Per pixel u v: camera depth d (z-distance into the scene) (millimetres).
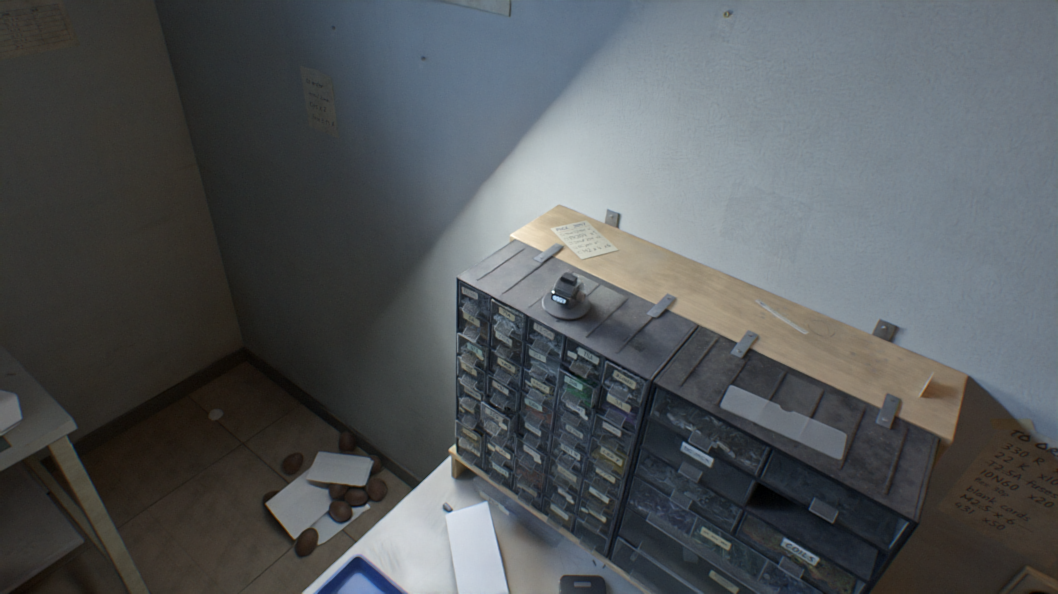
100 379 2069
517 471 1113
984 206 776
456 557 1061
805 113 853
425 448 1945
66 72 1658
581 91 1050
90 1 1640
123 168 1866
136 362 2148
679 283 999
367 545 1140
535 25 1049
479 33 1126
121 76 1766
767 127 891
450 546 1150
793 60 833
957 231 805
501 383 1063
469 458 1198
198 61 1758
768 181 924
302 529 1922
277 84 1575
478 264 1002
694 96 936
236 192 1965
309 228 1790
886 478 715
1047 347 801
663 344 876
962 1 704
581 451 972
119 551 1543
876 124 807
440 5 1152
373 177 1503
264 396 2382
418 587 1085
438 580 1097
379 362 1884
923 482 715
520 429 1062
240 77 1664
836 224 892
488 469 1180
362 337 1881
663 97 966
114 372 2098
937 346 882
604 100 1031
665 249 1079
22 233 1723
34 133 1655
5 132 1604
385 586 1071
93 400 2078
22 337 1827
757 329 918
